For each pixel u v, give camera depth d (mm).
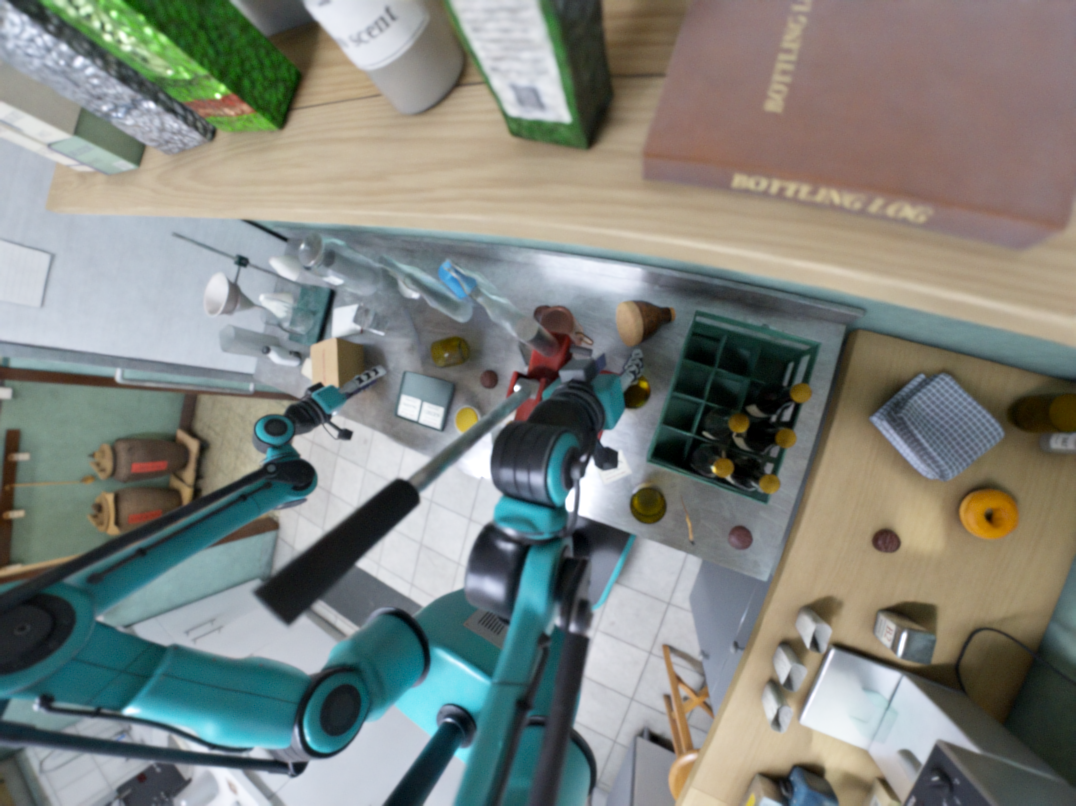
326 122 273
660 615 1511
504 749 180
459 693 533
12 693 214
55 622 232
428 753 454
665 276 666
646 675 1517
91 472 2198
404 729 1587
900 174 129
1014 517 502
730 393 665
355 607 2075
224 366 1101
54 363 1130
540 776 142
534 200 205
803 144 142
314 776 1253
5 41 214
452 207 224
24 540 1913
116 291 786
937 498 569
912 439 540
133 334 845
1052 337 135
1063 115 109
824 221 155
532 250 748
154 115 298
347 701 415
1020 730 485
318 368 892
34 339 668
